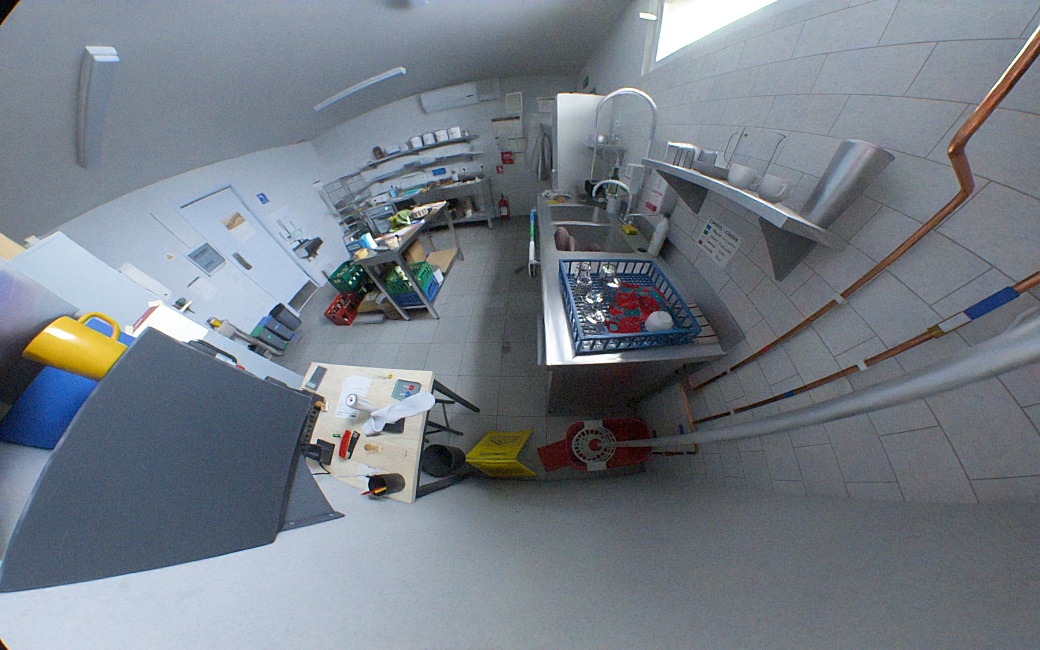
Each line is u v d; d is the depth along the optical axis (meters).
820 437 0.189
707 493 0.406
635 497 0.547
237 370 0.132
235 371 0.129
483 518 0.421
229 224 0.945
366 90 0.875
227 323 0.994
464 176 2.670
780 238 0.231
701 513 0.295
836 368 0.185
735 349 0.501
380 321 1.859
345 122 1.441
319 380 0.702
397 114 1.571
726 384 0.530
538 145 2.195
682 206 0.661
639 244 0.977
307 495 0.203
